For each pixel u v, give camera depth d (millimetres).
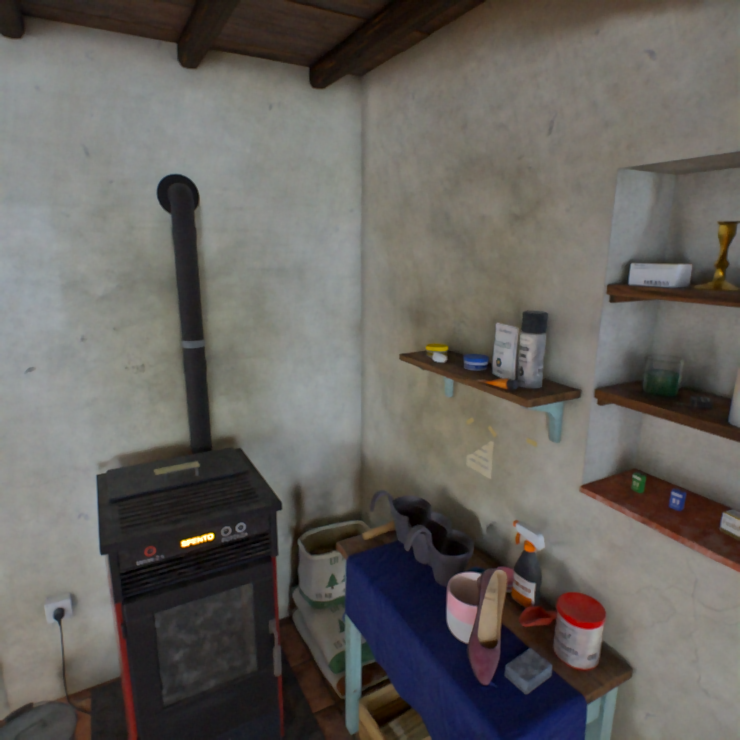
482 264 1569
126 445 1952
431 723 1280
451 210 1672
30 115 1601
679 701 1153
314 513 2428
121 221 1783
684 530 1119
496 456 1613
